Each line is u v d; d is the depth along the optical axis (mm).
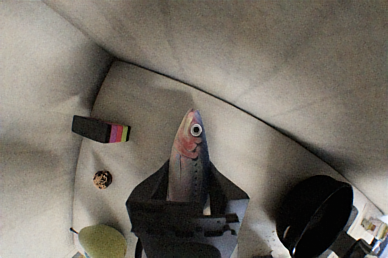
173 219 78
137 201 88
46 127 117
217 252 78
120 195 188
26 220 73
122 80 186
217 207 119
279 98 96
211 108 178
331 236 97
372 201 138
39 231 99
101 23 81
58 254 140
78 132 133
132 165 186
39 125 103
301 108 87
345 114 52
